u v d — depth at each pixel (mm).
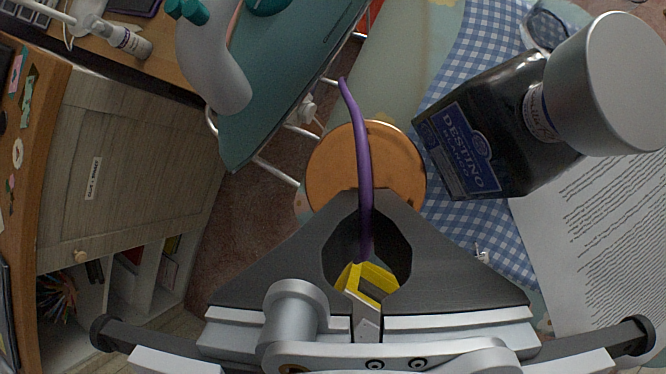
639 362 197
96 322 64
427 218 230
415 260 83
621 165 200
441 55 223
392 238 110
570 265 211
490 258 223
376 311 649
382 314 65
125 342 61
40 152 327
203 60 140
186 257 1112
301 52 208
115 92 466
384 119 232
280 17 182
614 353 51
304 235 100
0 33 337
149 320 923
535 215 215
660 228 192
